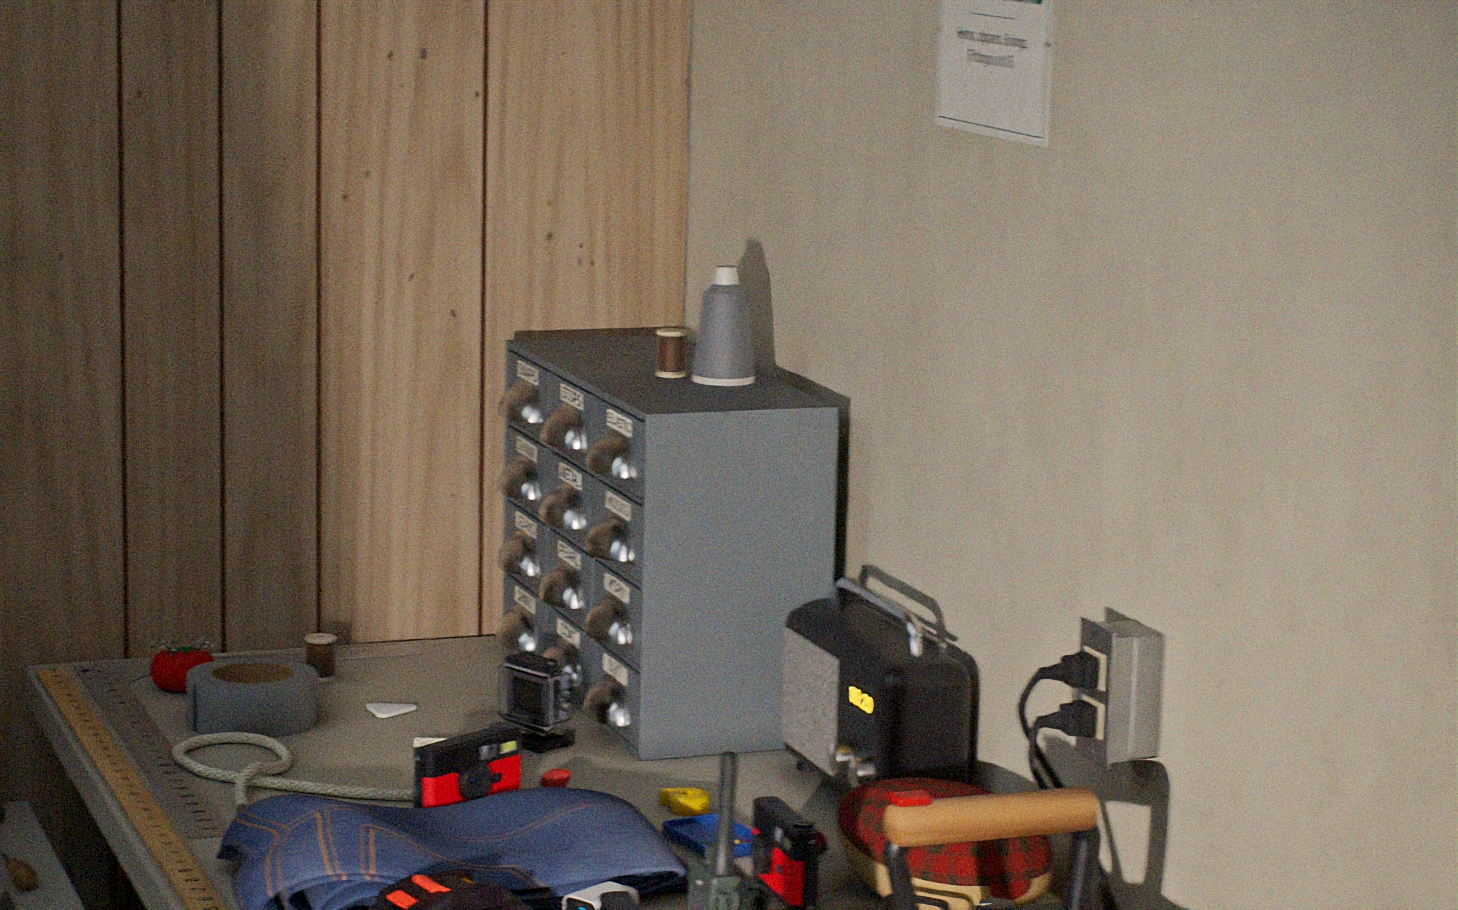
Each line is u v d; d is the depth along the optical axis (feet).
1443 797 7.159
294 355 11.206
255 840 8.694
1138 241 8.394
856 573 10.284
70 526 11.043
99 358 10.972
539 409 10.868
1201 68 8.041
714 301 10.375
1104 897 8.487
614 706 10.138
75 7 10.729
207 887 8.688
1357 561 7.454
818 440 10.050
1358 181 7.379
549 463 10.821
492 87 11.276
